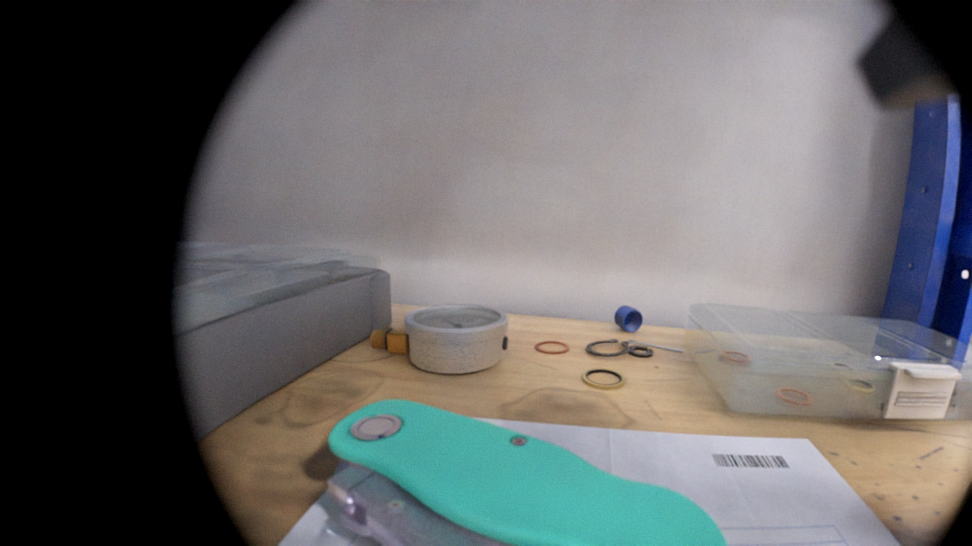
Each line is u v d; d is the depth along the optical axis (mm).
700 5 331
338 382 200
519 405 197
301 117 361
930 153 302
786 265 387
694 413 204
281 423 154
